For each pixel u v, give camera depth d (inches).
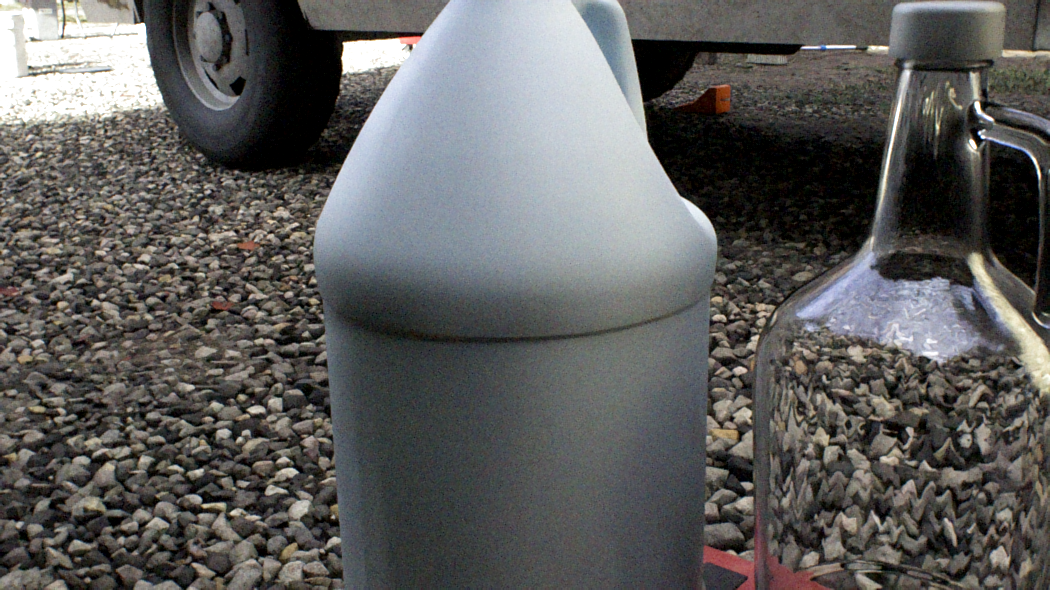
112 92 213.53
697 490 16.13
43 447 49.49
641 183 14.13
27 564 39.42
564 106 13.94
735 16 72.44
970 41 13.18
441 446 14.24
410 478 14.62
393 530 15.08
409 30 96.21
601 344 13.88
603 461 14.38
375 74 237.22
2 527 42.12
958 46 13.20
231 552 39.96
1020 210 92.21
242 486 45.33
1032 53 257.89
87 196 107.70
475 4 14.55
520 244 13.37
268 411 53.35
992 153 120.96
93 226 94.15
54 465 47.81
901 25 13.61
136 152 134.78
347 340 14.85
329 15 103.11
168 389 56.31
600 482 14.45
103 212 100.43
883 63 238.47
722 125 147.65
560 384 13.86
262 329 65.27
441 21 14.84
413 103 14.34
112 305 70.82
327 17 103.49
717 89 157.33
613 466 14.47
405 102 14.46
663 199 14.33
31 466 47.91
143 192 108.98
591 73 14.37
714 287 72.12
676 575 15.87
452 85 14.10
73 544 40.45
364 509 15.48
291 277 76.35
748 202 98.26
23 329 66.45
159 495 44.67
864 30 66.65
